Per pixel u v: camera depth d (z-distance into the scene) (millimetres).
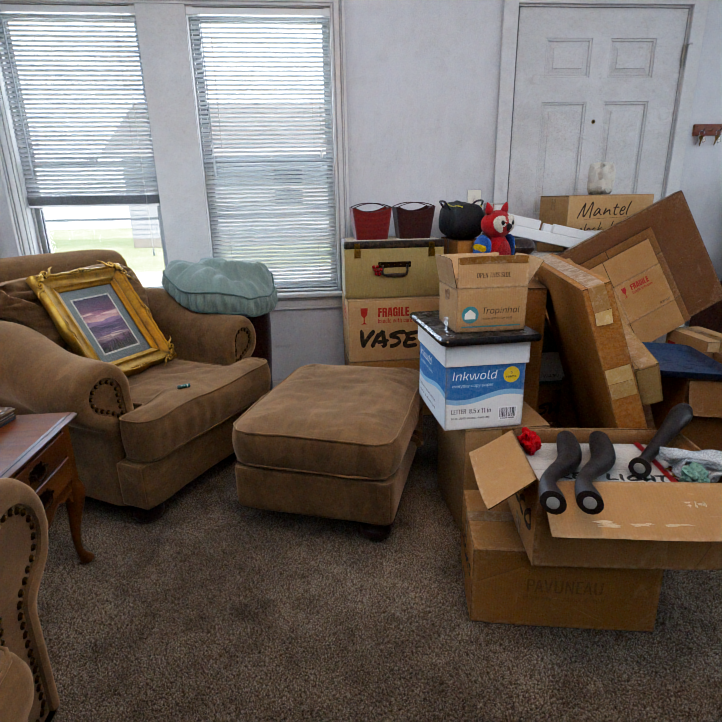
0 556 977
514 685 1253
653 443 1371
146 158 2718
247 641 1396
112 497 1876
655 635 1386
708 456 1249
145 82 2590
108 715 1203
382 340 2650
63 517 1963
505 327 1664
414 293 2641
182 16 2524
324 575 1630
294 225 2893
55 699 1123
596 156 2931
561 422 2643
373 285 2611
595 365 1607
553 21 2706
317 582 1603
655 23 2758
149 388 2003
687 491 1183
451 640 1382
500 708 1197
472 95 2769
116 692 1257
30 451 1350
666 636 1384
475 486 1773
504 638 1387
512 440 1443
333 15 2588
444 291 1739
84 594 1574
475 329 1652
